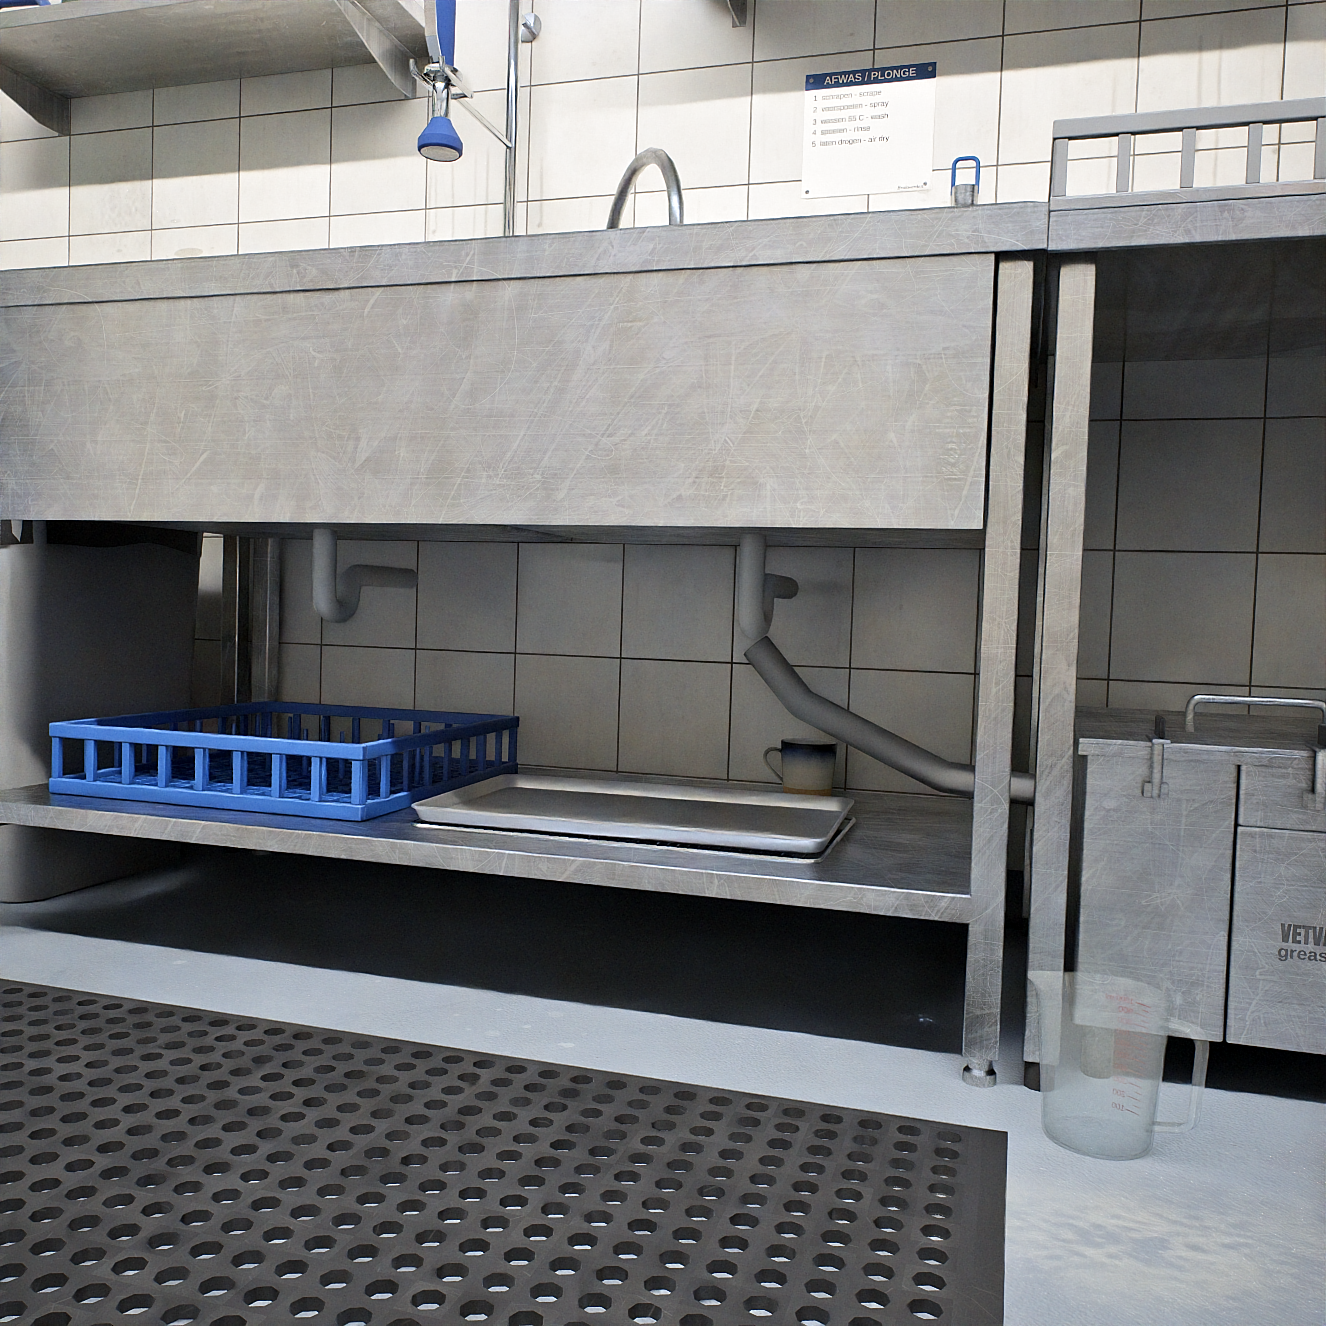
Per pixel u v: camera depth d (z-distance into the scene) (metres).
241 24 2.029
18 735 1.797
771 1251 0.888
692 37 1.987
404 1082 1.167
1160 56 1.779
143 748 1.834
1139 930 1.228
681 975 1.571
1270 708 1.764
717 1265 0.865
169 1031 1.300
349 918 1.801
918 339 1.202
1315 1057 1.343
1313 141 1.723
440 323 1.357
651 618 2.042
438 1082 1.169
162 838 1.513
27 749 1.803
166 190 2.303
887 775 1.933
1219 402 1.771
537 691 2.109
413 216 2.149
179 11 1.991
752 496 1.257
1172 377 1.788
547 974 1.557
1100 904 1.238
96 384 1.500
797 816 1.612
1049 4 1.822
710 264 1.256
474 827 1.470
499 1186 0.964
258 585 2.204
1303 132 1.726
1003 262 1.190
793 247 1.230
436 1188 0.972
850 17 1.910
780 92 1.947
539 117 2.072
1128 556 1.815
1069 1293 0.854
